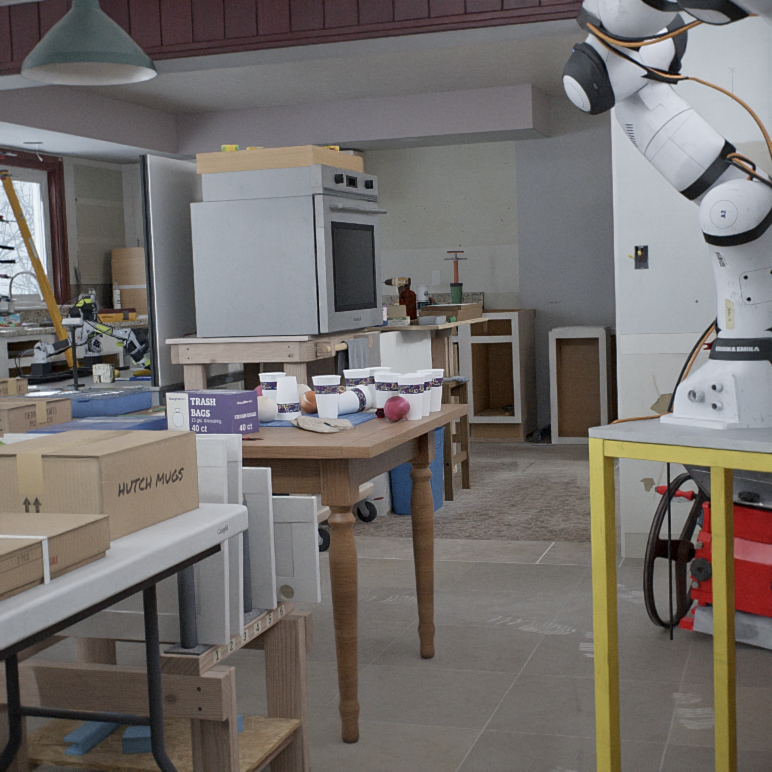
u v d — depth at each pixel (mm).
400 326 6284
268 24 5084
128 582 1849
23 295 8475
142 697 2492
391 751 3015
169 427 3295
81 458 1973
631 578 4637
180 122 9032
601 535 2017
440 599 4437
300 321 5224
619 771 2060
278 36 5069
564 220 8931
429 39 5103
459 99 8396
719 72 4718
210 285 5335
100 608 1854
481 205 9105
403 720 3226
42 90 7412
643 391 4908
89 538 1822
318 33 5016
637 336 4897
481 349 8947
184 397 3255
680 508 4904
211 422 3209
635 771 2838
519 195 9014
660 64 1984
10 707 2323
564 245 8947
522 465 7524
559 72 7822
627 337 4909
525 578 4699
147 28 5249
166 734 2790
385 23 4929
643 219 4851
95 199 9258
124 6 5273
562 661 3670
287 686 2860
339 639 3052
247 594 2742
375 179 5779
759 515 3685
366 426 3283
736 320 1953
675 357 4860
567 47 6975
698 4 1586
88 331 6334
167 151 8914
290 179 5181
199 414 3230
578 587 4533
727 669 2271
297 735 2863
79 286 9021
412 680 3547
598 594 2032
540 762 2912
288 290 5228
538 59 7326
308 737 2888
